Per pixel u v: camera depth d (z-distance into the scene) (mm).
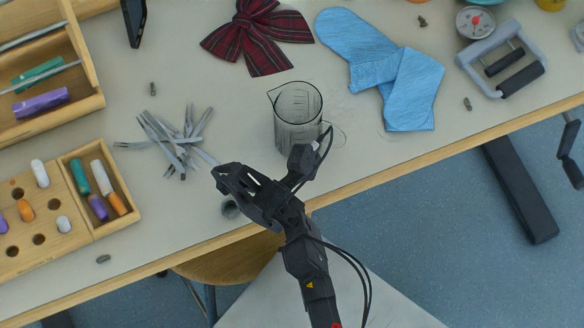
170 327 2886
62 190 2158
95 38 2321
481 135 2227
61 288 2116
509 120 2240
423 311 2262
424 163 2216
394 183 3032
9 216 2139
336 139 2227
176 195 2185
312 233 1939
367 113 2248
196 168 2207
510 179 2983
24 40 2126
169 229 2158
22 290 2115
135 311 2904
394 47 2295
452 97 2259
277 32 2310
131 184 2195
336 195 2183
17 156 2221
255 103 2259
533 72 2250
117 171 2171
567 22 2322
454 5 2341
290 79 2279
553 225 2932
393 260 2948
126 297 2918
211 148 2223
